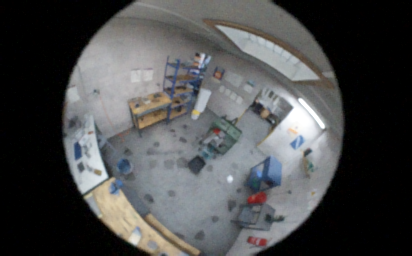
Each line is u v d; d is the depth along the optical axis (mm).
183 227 1051
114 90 1272
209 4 243
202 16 434
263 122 5447
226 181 2067
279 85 2131
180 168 1976
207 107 4215
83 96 735
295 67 812
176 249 369
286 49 326
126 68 1216
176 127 2811
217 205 1566
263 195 1515
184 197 1530
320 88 366
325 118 802
